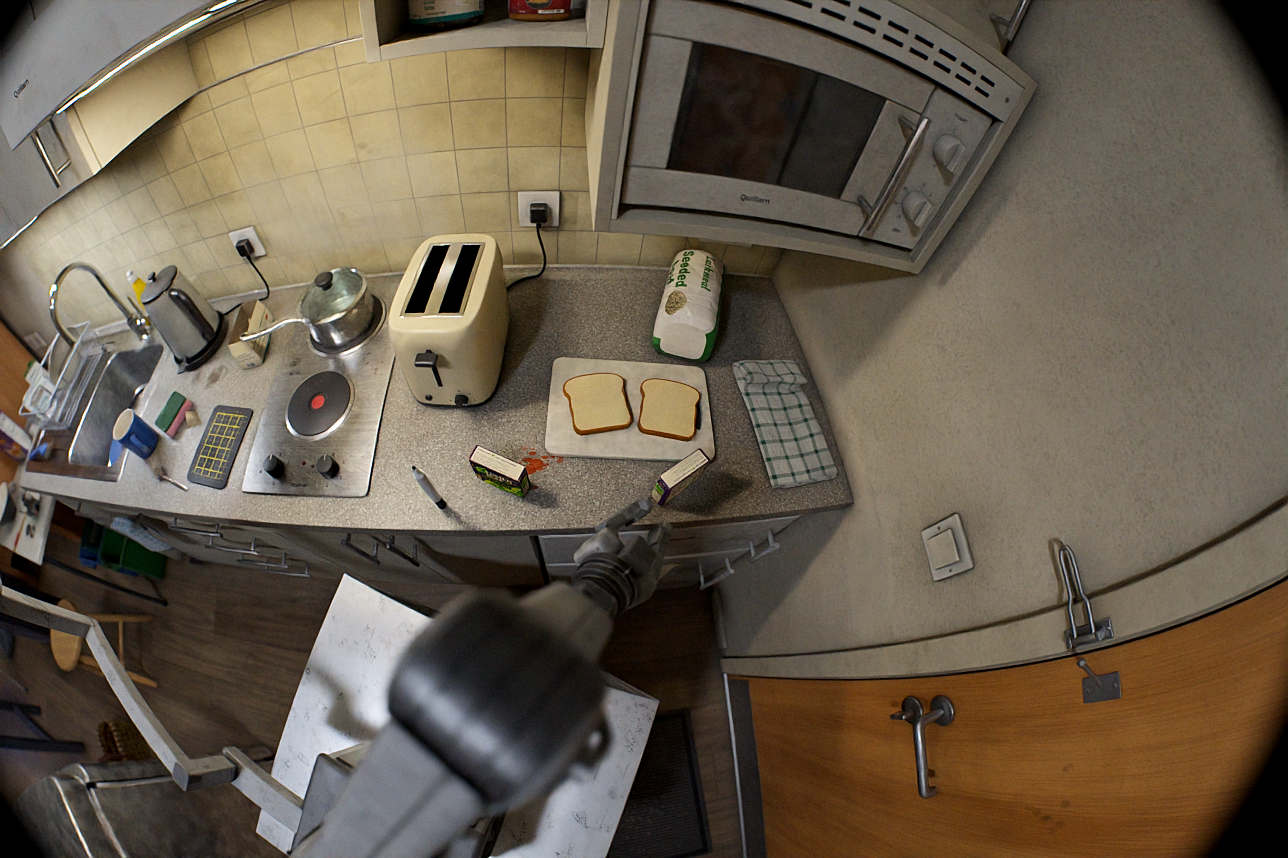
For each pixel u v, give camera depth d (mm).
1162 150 122
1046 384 336
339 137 566
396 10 290
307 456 628
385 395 713
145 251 575
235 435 620
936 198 419
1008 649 342
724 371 841
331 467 604
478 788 94
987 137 325
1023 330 364
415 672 103
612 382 763
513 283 886
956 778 360
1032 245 328
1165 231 151
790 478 721
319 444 643
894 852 408
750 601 1173
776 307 966
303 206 665
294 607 1213
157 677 859
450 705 100
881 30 241
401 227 778
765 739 986
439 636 111
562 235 868
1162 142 118
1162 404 185
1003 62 229
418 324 572
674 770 1133
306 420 653
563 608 175
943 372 509
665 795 1081
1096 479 266
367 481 626
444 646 109
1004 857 210
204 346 676
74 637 511
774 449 751
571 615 173
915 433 573
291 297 815
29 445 505
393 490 632
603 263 950
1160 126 112
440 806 93
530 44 324
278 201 634
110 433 643
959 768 363
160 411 608
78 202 356
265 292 816
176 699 850
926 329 537
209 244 649
